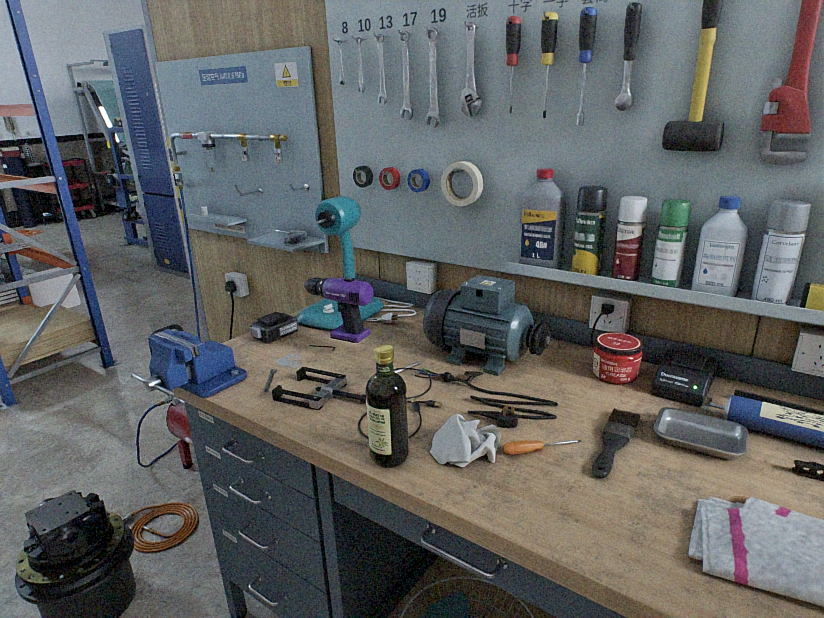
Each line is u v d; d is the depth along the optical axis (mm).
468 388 1238
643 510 866
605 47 1167
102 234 6687
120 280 4939
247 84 1841
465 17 1325
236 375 1305
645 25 1111
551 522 849
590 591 759
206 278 2404
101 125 7308
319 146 1761
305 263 1987
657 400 1163
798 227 1010
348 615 1303
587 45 1144
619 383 1226
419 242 1625
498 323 1268
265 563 1427
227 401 1222
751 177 1087
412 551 1588
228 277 2227
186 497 2216
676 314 1277
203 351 1221
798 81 965
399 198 1616
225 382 1275
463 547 952
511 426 1086
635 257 1206
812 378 1140
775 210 1024
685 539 808
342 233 1602
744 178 1095
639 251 1205
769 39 1003
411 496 921
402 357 1393
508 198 1410
